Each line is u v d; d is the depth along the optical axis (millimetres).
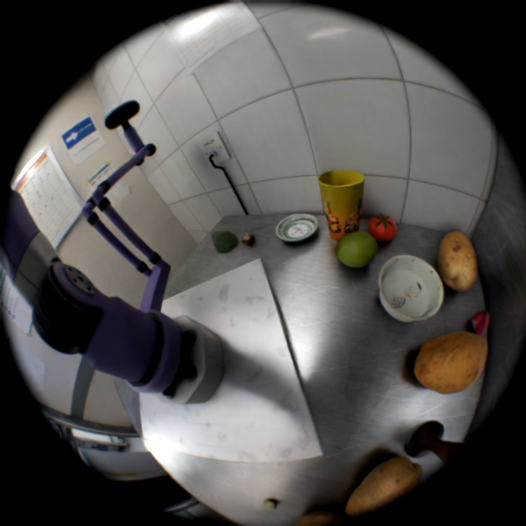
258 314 238
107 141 316
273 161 321
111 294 523
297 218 363
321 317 218
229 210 545
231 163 368
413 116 101
